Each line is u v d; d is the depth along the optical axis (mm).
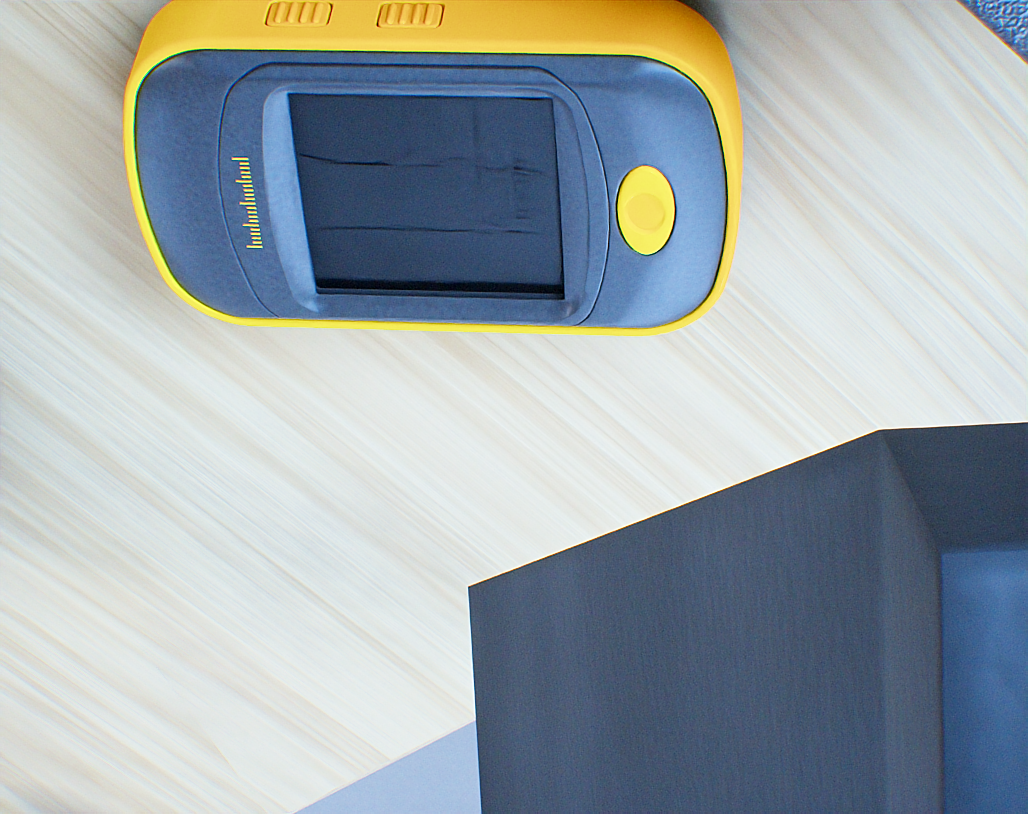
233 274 437
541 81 403
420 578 520
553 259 432
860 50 421
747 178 442
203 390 490
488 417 487
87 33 435
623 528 61
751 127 434
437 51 404
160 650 544
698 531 52
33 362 489
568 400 482
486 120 414
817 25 419
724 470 490
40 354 488
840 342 465
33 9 433
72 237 467
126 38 435
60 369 490
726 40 423
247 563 522
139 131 421
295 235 431
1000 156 433
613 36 402
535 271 434
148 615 537
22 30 436
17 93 445
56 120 449
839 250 451
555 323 437
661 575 56
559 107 407
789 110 431
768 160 439
